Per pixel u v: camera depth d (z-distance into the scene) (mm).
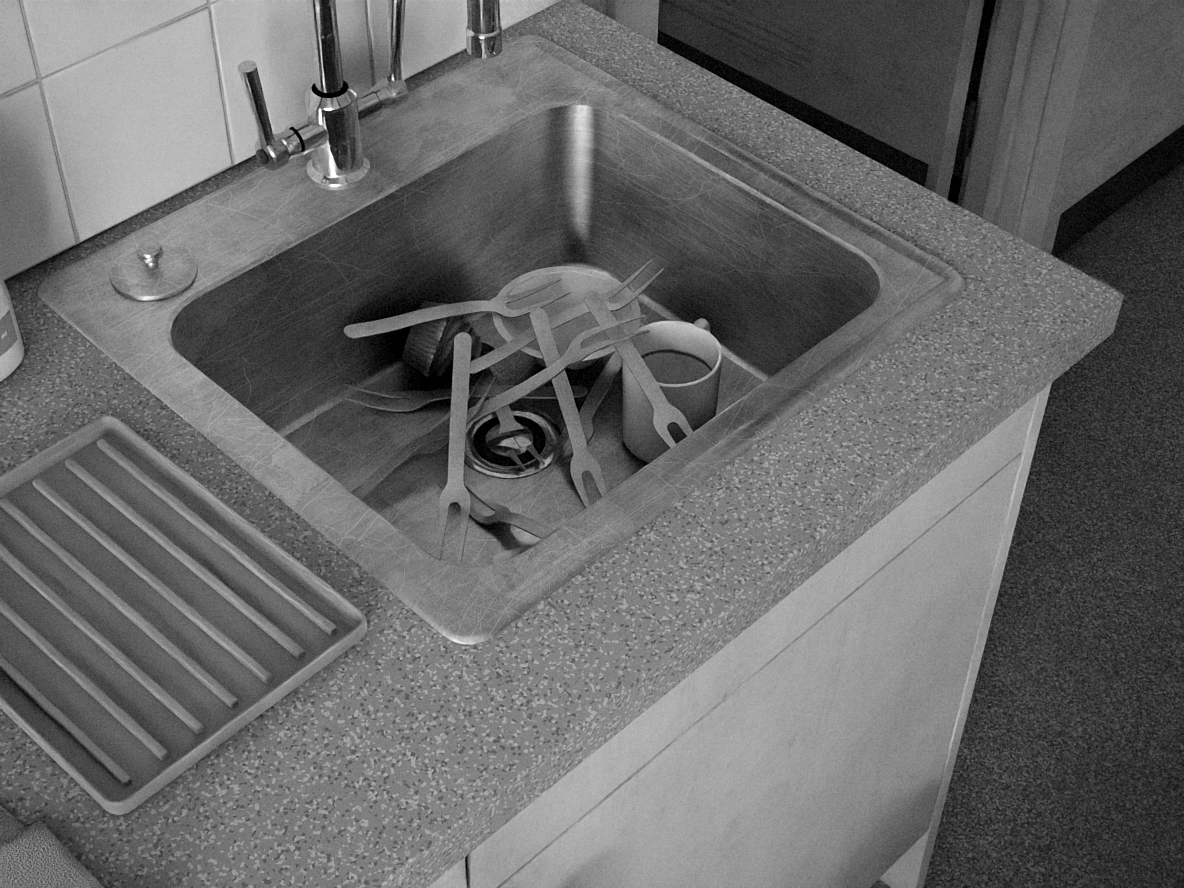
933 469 1320
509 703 1128
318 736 1108
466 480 1505
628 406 1495
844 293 1486
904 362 1361
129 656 1147
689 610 1184
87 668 1140
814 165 1541
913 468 1292
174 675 1137
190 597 1183
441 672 1145
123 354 1352
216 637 1152
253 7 1453
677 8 2961
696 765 1390
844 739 1607
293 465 1272
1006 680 2299
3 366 1326
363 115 1491
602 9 1783
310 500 1246
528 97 1606
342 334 1544
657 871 1445
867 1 2676
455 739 1108
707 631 1180
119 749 1096
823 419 1316
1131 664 2320
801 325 1540
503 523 1471
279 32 1487
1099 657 2328
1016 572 2431
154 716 1114
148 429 1300
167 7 1391
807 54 2811
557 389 1520
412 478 1506
